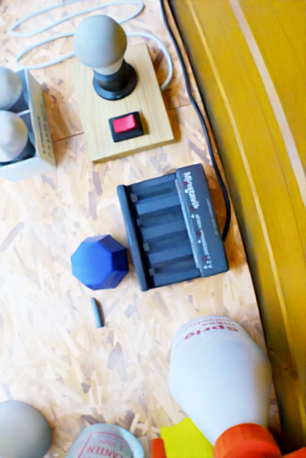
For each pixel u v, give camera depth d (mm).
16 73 379
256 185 327
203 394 210
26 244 437
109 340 413
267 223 320
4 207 446
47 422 406
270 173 273
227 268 375
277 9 167
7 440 321
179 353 296
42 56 467
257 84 242
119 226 427
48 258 432
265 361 254
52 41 468
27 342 423
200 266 380
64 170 442
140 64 425
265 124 252
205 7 311
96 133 420
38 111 417
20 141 363
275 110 224
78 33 312
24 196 445
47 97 458
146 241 402
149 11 457
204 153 425
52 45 467
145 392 400
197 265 382
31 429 367
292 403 346
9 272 436
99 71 361
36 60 467
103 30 306
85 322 418
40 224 438
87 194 436
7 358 424
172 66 438
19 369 420
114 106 422
